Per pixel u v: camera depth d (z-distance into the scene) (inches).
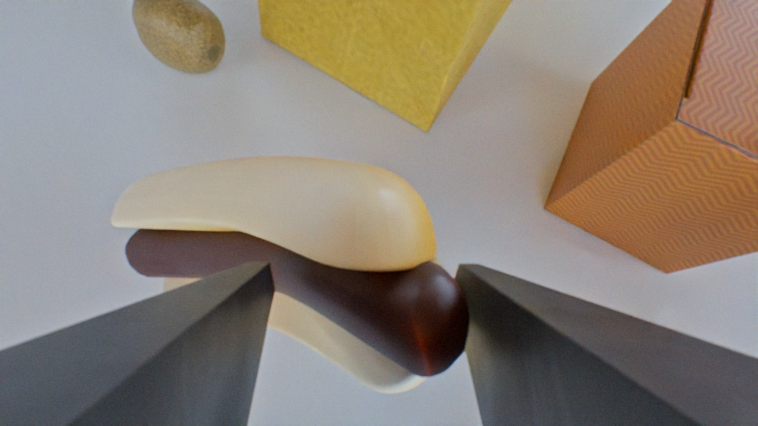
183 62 9.03
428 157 10.08
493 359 3.02
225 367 2.61
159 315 2.22
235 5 11.00
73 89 9.52
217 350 2.45
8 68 9.50
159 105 9.65
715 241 8.00
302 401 7.80
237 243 5.05
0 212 8.33
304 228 3.35
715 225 7.65
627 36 12.49
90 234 8.40
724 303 9.68
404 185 3.75
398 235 3.27
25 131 9.01
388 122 10.29
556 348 2.09
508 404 2.72
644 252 9.42
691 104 6.32
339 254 3.13
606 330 2.08
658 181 7.42
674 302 9.52
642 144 6.91
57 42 9.91
